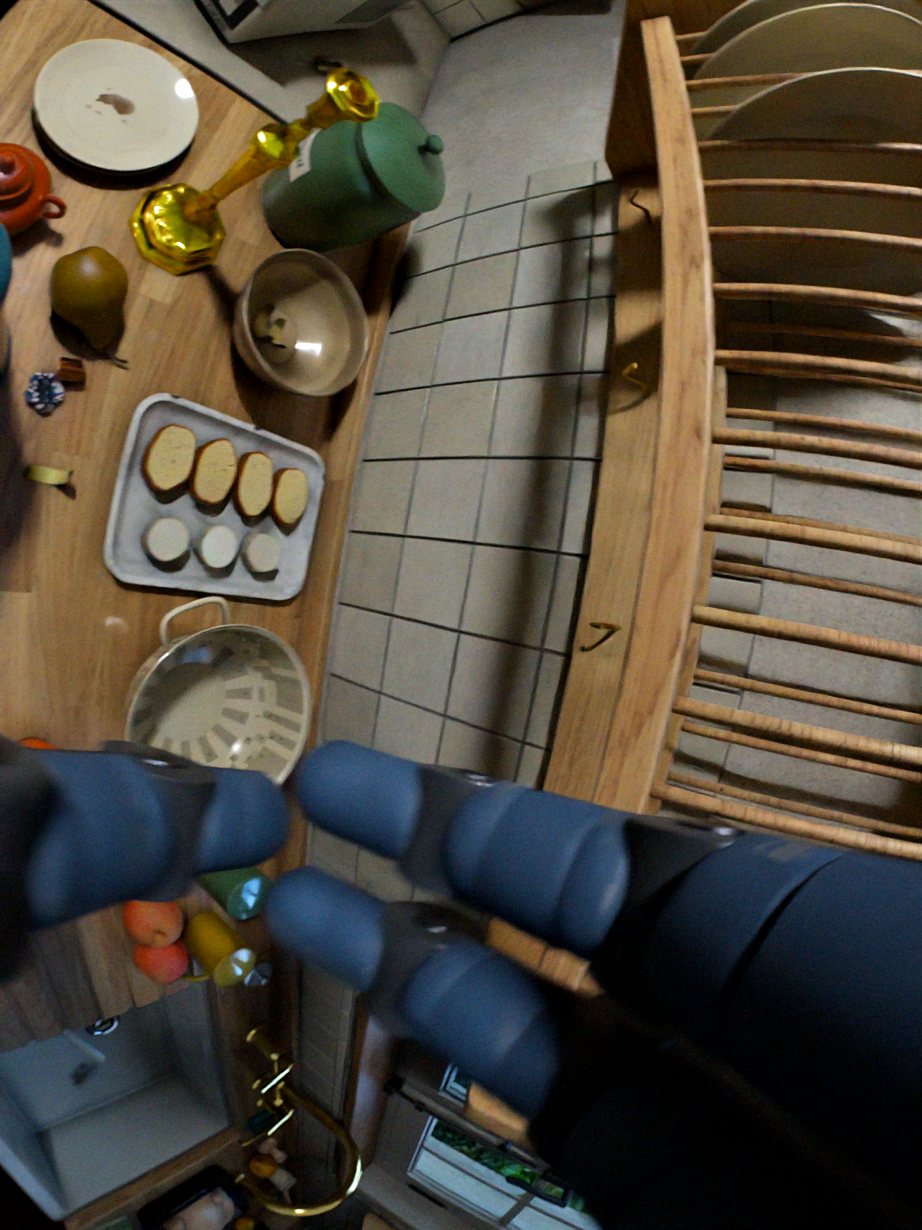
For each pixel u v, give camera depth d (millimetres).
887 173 148
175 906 474
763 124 161
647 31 183
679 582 204
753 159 197
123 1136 496
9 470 320
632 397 410
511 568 503
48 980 358
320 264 478
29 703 366
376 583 612
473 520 533
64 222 279
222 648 537
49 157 231
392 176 381
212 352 470
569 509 468
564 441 472
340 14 341
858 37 92
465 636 532
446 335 565
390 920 56
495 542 515
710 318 193
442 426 562
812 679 337
